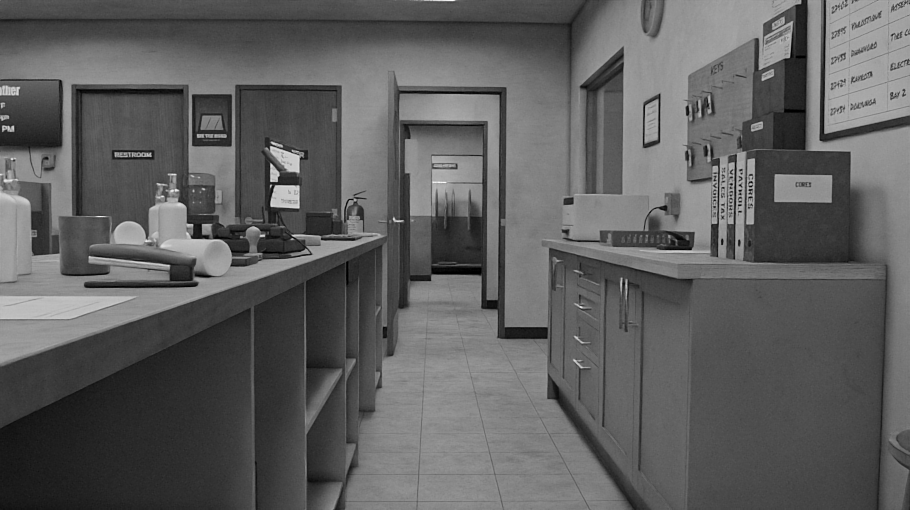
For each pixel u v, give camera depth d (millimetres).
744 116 2914
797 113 2461
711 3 3312
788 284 2001
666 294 2219
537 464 3291
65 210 6679
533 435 3739
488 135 9041
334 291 2730
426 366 5495
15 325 679
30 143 6574
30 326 674
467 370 5359
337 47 6686
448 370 5354
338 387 2744
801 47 2453
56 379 572
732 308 1999
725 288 1997
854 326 2010
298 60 6681
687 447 2021
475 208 15268
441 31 6703
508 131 6752
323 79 6693
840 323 2008
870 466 2026
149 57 6647
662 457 2268
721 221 2292
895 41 1966
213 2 6117
